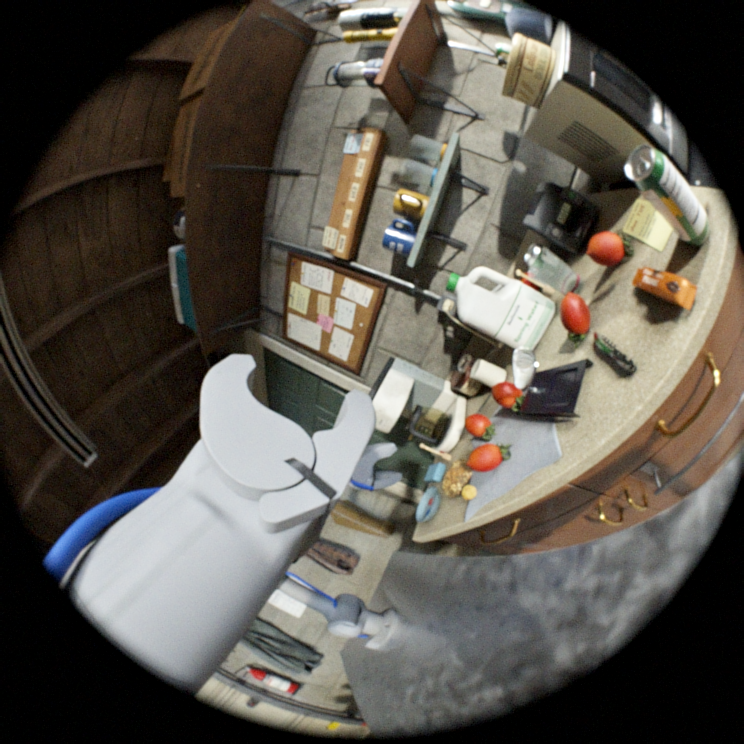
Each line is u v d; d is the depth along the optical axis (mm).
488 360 746
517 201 493
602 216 253
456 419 696
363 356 996
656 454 152
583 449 200
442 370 908
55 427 270
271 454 79
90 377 645
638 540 51
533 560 153
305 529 70
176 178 473
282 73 348
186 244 558
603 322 239
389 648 192
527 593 120
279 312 1077
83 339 562
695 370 82
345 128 530
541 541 394
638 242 157
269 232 846
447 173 443
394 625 252
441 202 559
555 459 242
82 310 467
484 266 644
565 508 287
